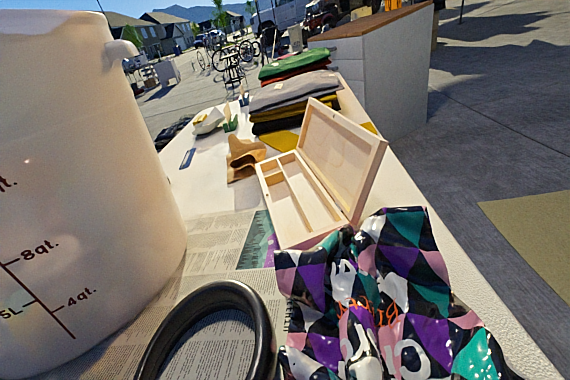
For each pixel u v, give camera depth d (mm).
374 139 353
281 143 740
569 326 954
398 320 254
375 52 1867
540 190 1424
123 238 346
